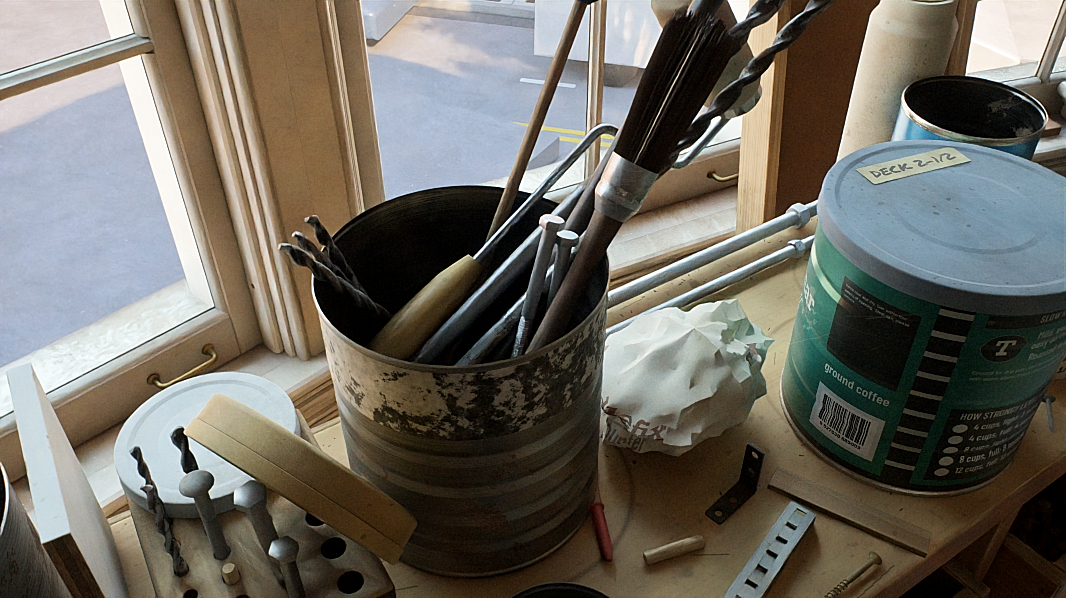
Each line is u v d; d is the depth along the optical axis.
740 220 1.474
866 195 0.550
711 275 0.760
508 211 0.538
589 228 0.476
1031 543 0.763
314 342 1.342
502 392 0.444
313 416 1.419
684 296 0.721
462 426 0.454
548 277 0.499
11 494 0.421
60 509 0.404
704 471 0.599
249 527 0.517
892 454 0.566
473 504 0.494
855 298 0.528
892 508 0.575
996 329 0.492
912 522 0.567
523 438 0.471
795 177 1.466
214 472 0.533
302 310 1.296
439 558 0.528
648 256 1.545
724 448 0.614
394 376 0.440
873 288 0.513
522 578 0.537
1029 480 0.594
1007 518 0.610
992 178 0.565
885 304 0.512
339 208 1.246
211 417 0.430
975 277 0.488
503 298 0.602
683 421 0.572
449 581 0.535
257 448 0.410
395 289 0.575
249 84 1.073
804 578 0.536
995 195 0.549
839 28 1.369
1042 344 0.508
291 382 1.311
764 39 1.299
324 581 0.490
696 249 1.583
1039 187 0.557
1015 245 0.510
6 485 0.414
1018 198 0.546
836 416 0.580
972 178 0.564
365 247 0.540
